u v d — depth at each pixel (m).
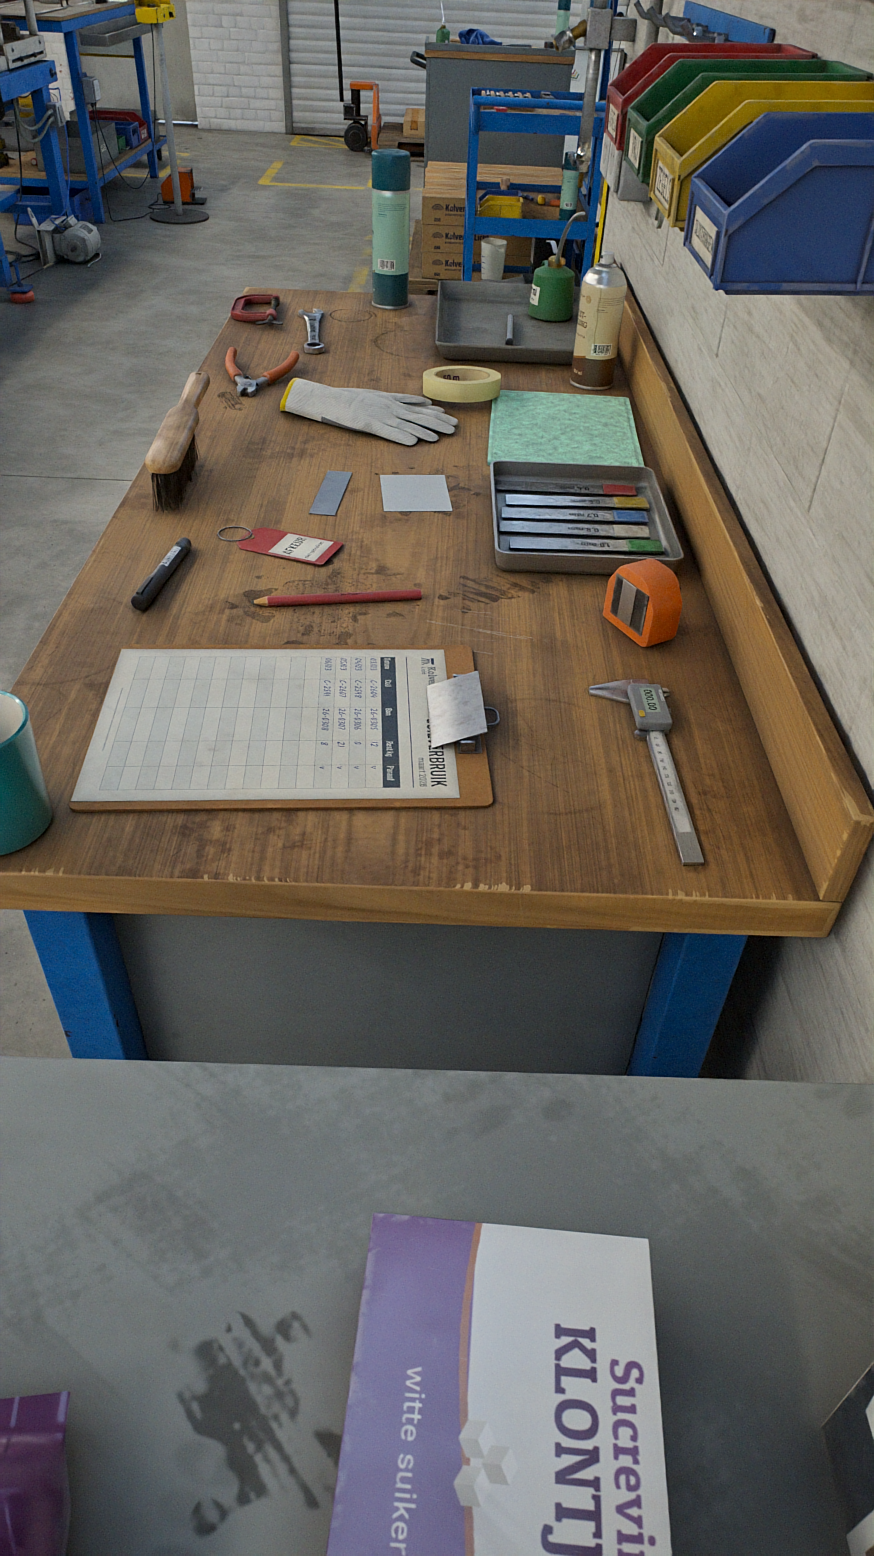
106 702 0.863
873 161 0.516
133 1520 0.388
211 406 1.399
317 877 0.721
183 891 0.722
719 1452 0.414
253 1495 0.396
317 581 1.042
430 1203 0.489
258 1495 0.396
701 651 0.970
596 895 0.721
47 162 4.985
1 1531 0.343
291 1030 0.978
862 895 0.719
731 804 0.800
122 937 0.892
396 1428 0.367
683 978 0.843
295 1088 0.534
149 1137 0.509
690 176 0.654
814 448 0.843
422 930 0.882
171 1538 0.384
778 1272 0.471
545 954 0.902
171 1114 0.520
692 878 0.736
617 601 0.979
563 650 0.961
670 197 0.674
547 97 3.860
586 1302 0.404
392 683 0.902
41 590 2.637
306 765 0.810
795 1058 0.836
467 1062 1.010
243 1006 0.955
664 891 0.724
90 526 2.920
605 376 1.502
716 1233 0.484
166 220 5.771
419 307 1.800
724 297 1.131
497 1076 0.545
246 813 0.769
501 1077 0.544
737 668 0.938
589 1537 0.345
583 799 0.798
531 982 0.927
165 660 0.915
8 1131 0.509
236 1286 0.456
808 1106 0.538
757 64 0.817
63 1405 0.397
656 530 1.161
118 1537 0.384
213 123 8.308
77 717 0.851
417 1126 0.520
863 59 0.773
